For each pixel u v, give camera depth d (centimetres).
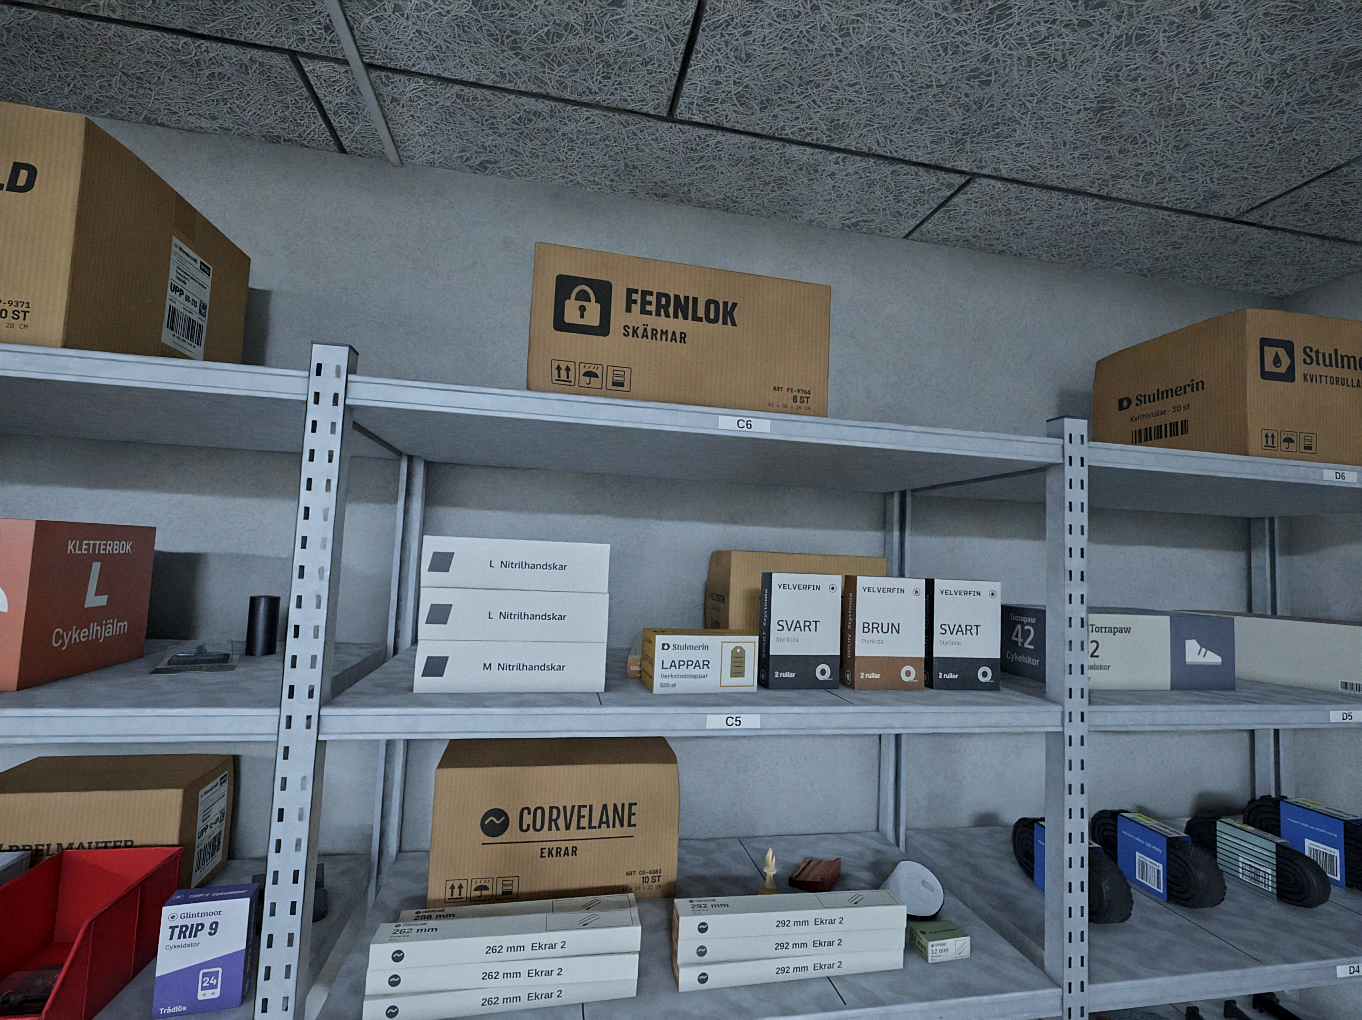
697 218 138.2
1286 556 164.3
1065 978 87.0
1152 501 134.7
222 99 110.5
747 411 83.2
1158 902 111.0
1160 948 97.4
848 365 143.1
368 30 94.2
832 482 126.5
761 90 102.9
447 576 82.2
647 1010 79.4
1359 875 116.5
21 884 80.9
